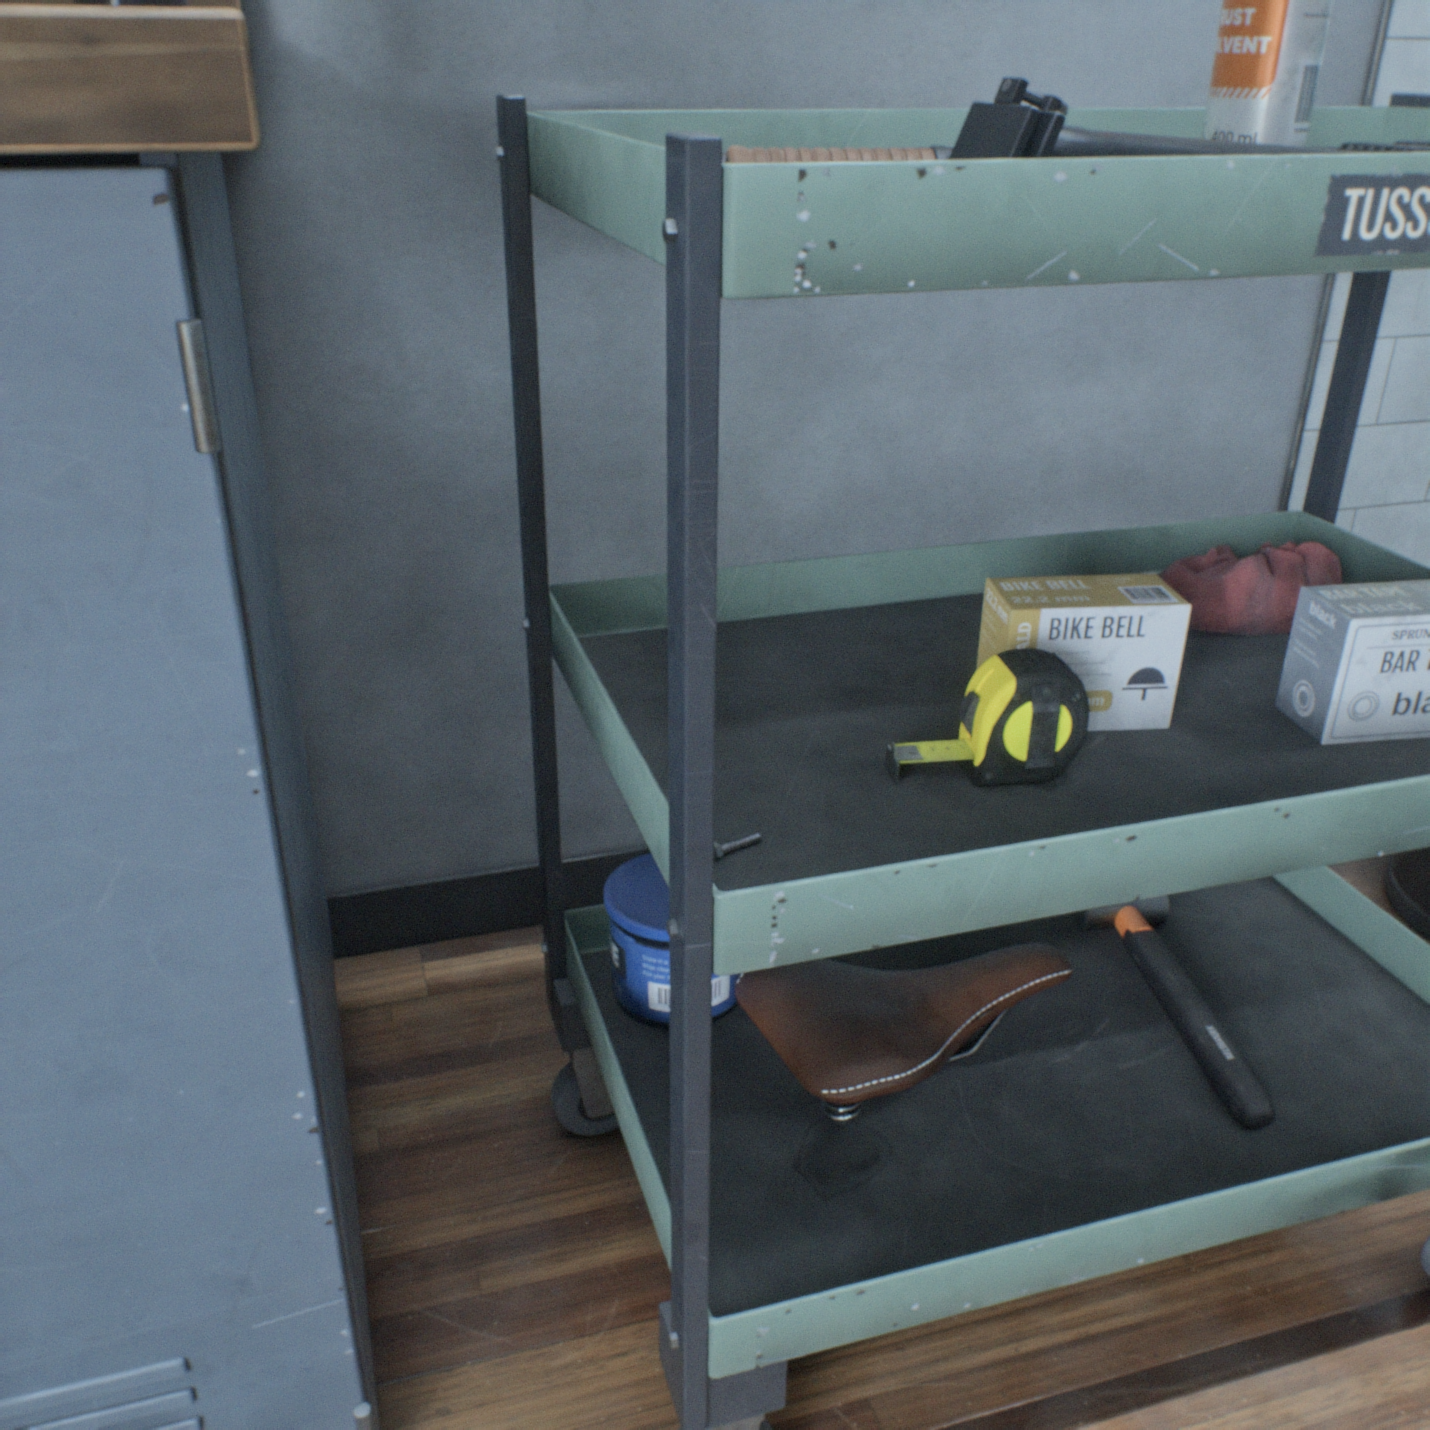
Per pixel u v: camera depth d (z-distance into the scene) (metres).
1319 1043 1.084
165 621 0.557
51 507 0.525
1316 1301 1.073
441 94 1.135
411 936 1.477
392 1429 0.968
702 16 1.169
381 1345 1.030
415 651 1.344
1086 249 0.565
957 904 0.704
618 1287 1.080
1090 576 0.925
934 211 0.539
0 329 0.493
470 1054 1.327
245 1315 0.731
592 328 1.257
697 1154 0.727
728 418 1.334
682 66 1.181
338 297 1.180
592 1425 0.972
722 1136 0.987
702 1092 0.708
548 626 1.015
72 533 0.531
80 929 0.605
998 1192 0.941
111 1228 0.680
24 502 0.521
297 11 1.079
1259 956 1.187
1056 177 0.548
